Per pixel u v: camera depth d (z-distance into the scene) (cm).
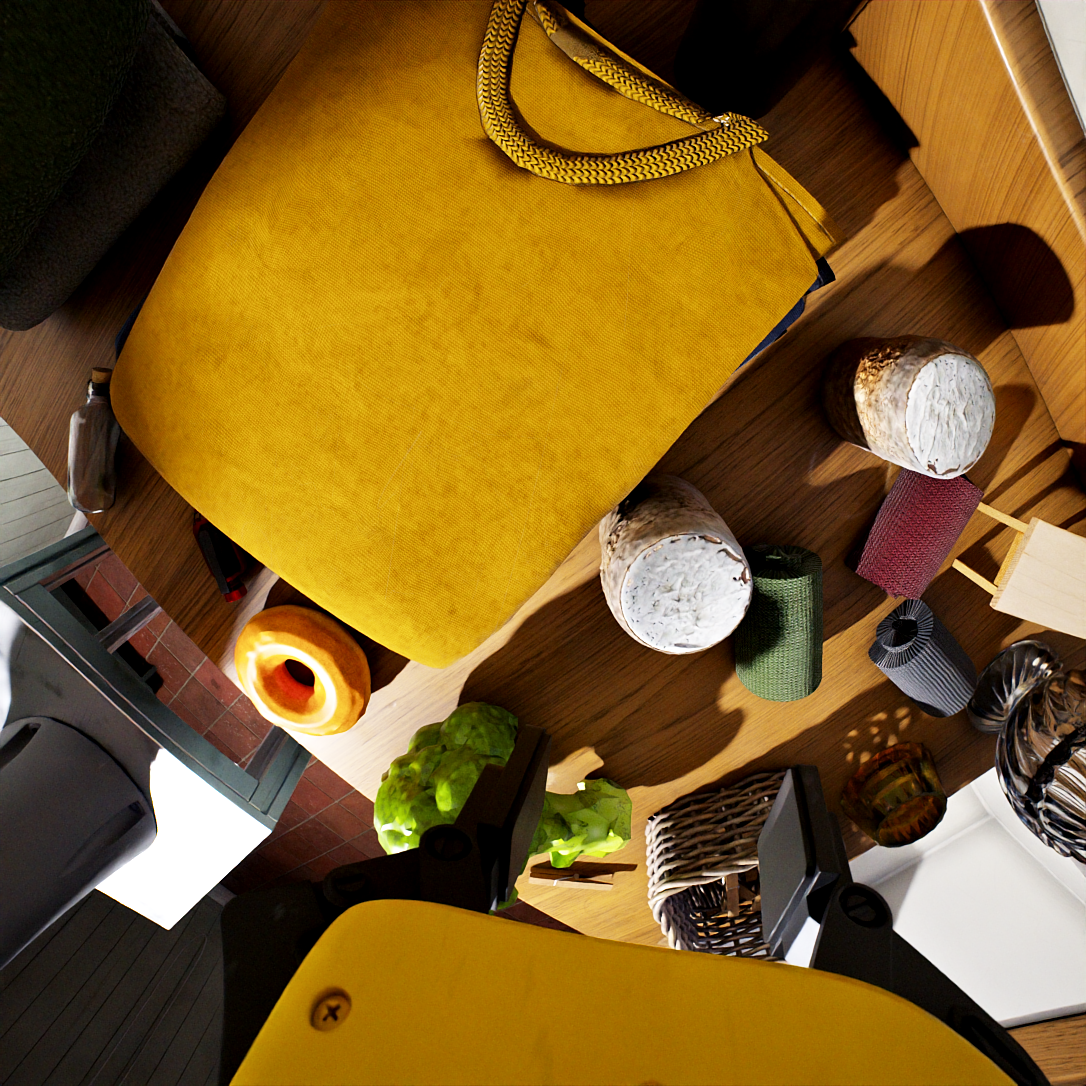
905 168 25.5
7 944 40.1
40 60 18.0
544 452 26.2
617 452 26.0
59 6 17.5
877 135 25.0
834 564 33.9
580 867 43.9
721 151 21.7
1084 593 27.1
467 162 22.7
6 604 45.6
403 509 27.6
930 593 34.2
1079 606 27.4
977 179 22.5
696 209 22.8
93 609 147.2
